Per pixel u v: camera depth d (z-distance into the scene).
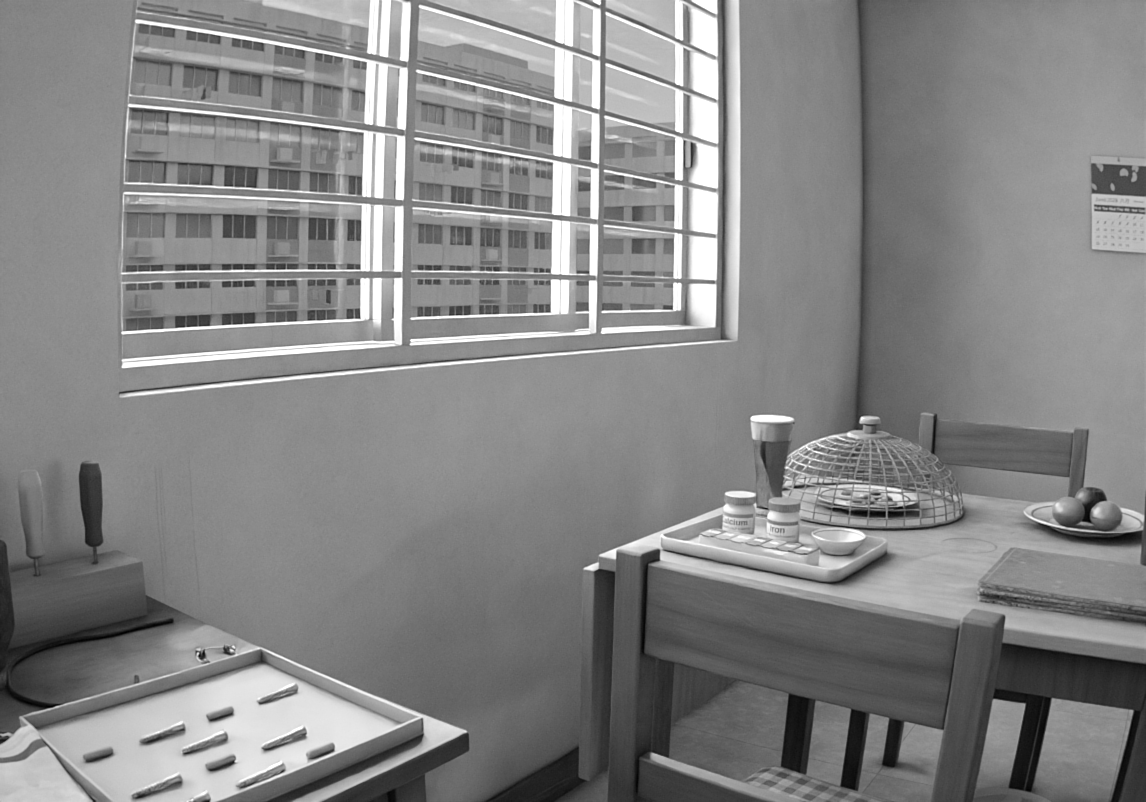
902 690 0.807
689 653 0.952
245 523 1.384
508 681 1.943
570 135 2.136
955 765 0.769
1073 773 2.077
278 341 1.578
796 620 0.872
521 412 1.900
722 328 2.664
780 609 0.882
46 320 1.089
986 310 3.202
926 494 1.872
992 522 1.629
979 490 3.281
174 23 1.233
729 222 2.615
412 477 1.669
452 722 1.809
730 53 2.548
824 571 1.294
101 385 1.166
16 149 1.019
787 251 2.878
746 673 0.911
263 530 1.413
